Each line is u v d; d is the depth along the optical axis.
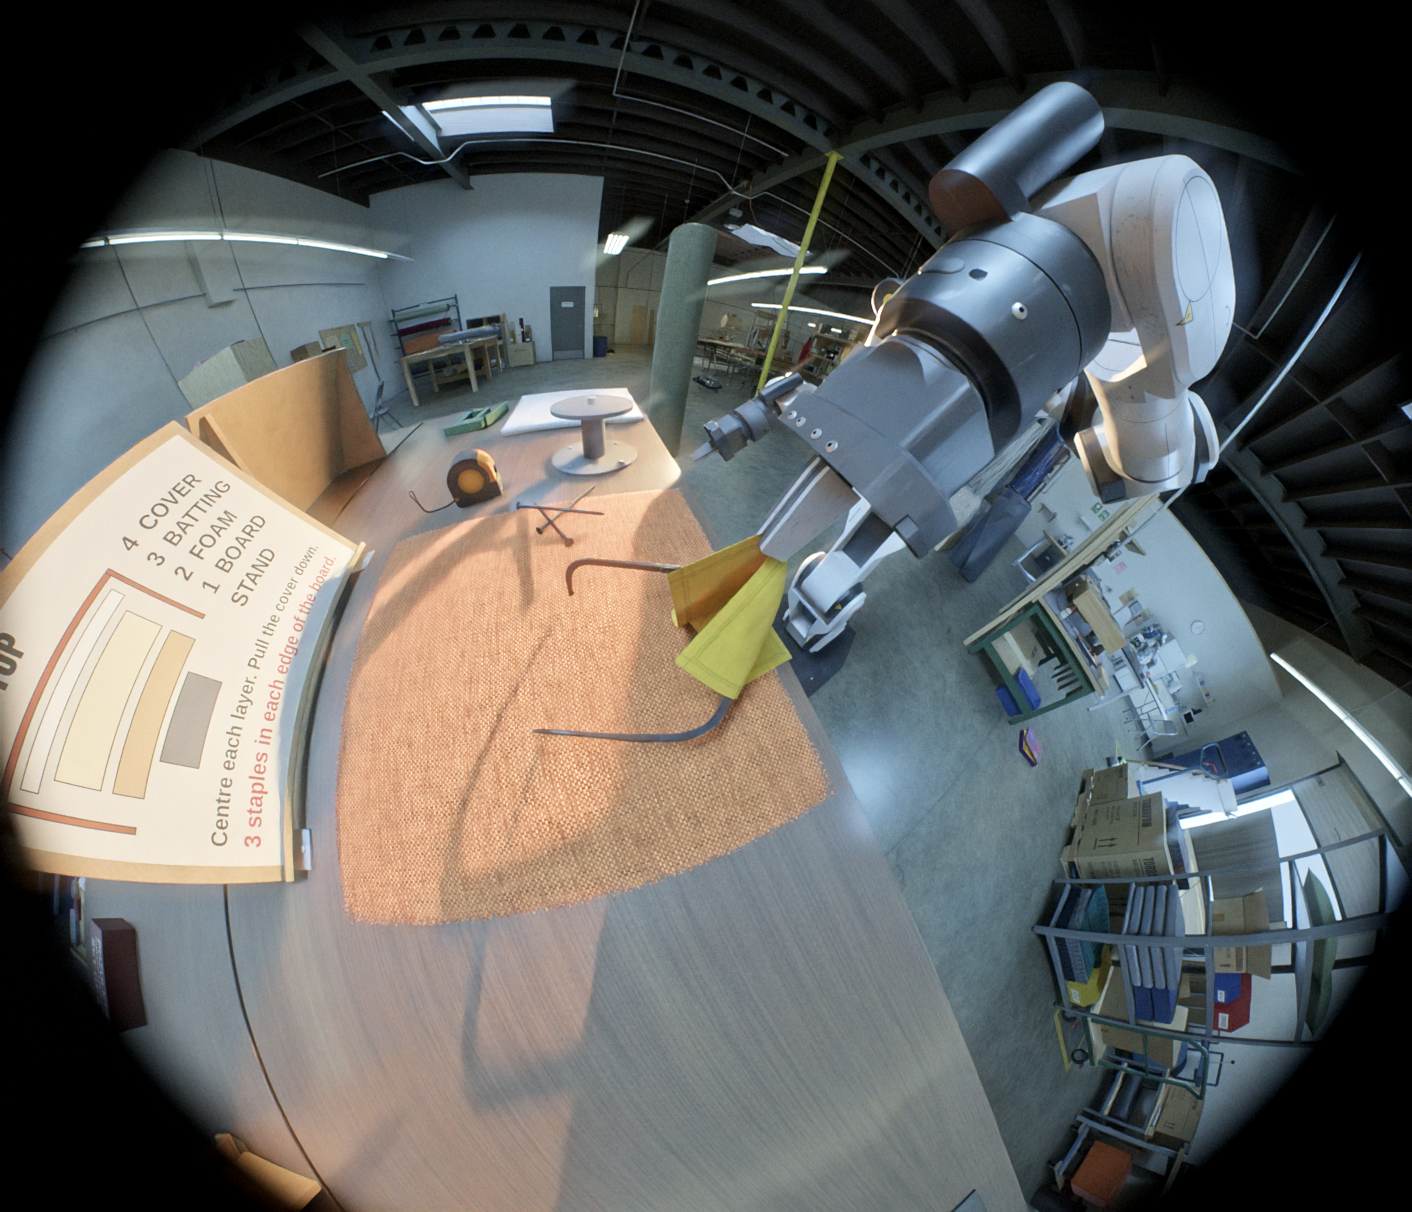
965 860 0.812
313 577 0.149
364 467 0.341
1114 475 0.100
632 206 2.959
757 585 0.177
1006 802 1.014
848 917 0.152
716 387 3.971
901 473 0.078
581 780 0.188
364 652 0.173
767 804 0.208
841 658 1.171
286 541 0.113
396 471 0.350
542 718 0.207
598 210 2.275
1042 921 0.522
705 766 0.218
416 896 0.086
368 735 0.137
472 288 2.611
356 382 1.888
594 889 0.140
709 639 0.191
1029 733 1.292
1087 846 0.656
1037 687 1.683
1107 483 0.108
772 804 0.208
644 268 6.570
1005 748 1.240
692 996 0.099
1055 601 1.156
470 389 3.173
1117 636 0.783
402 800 0.124
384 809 0.112
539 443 0.474
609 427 0.564
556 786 0.179
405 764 0.141
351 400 0.230
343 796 0.097
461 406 2.600
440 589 0.244
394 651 0.189
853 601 0.682
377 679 0.167
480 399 2.810
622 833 0.172
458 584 0.254
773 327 6.354
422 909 0.082
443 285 2.179
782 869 0.176
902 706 1.285
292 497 0.177
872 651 1.456
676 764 0.214
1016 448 1.488
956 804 0.993
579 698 0.226
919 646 1.571
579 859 0.151
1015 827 0.918
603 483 0.417
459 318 2.896
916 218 1.440
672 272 0.984
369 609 0.200
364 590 0.209
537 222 2.031
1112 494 0.113
